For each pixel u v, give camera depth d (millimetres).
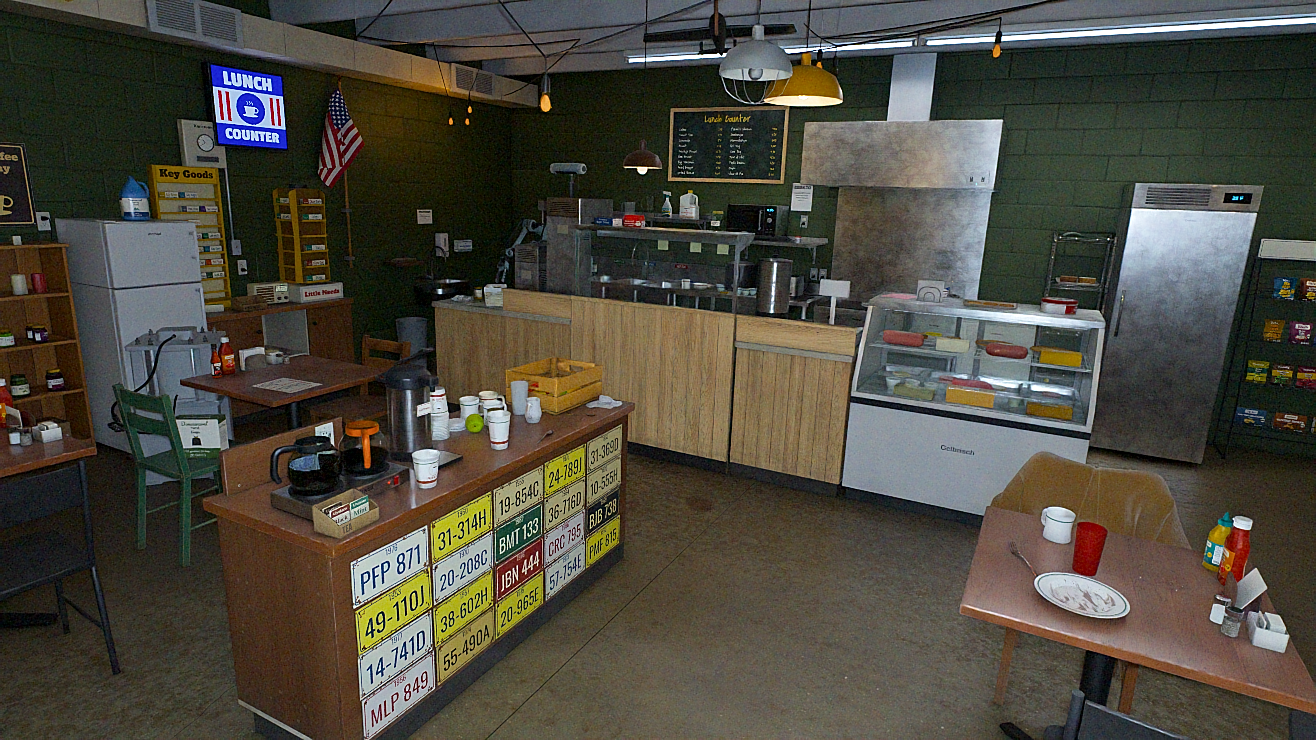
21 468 2641
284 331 5861
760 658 2879
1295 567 3790
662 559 3634
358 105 6482
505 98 7609
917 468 4190
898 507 4327
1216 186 4851
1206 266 4956
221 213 5411
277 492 2180
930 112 5907
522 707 2558
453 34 5888
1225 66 5306
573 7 5327
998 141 5323
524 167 8358
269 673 2274
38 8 4134
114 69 4776
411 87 6869
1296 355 5433
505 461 2647
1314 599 3478
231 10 4975
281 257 5853
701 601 3270
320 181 6248
